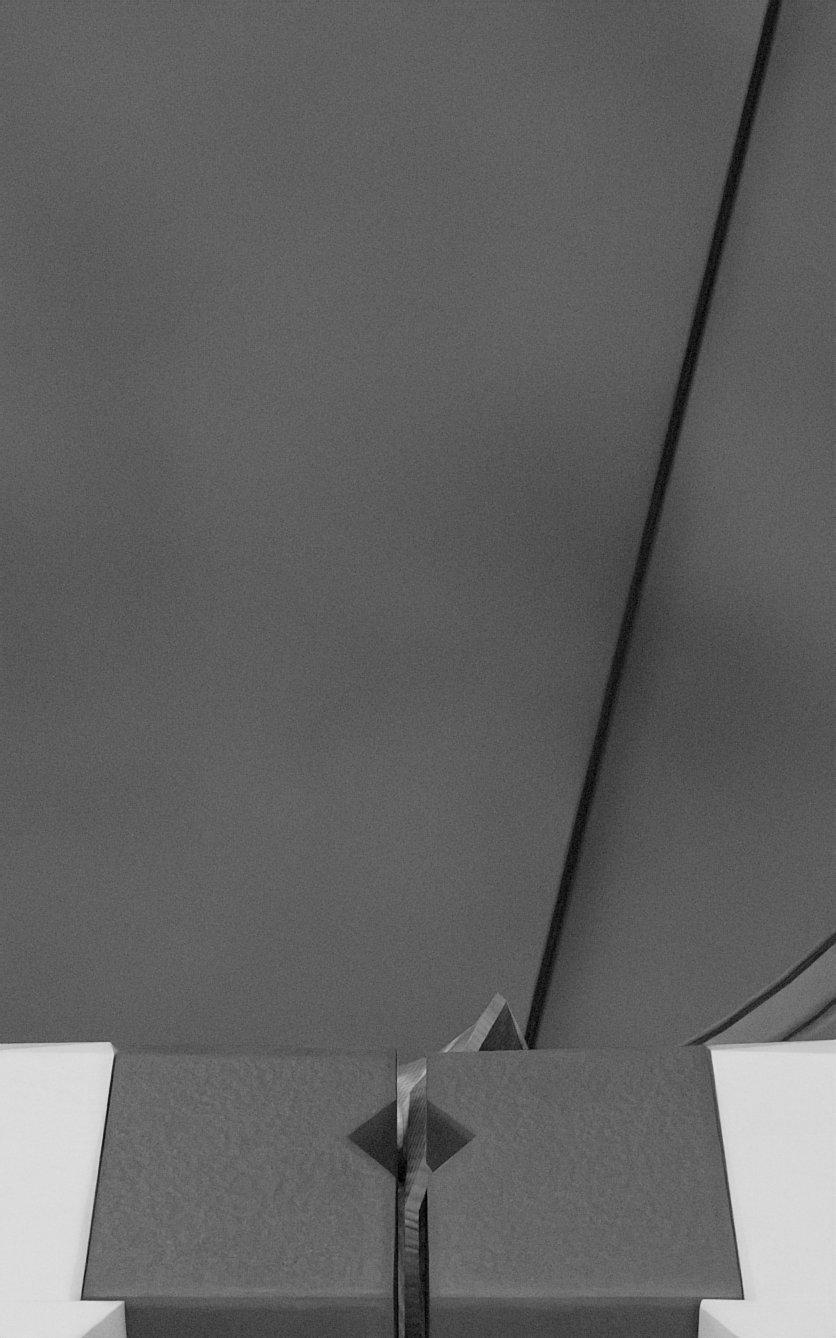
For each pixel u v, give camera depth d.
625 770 0.144
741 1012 0.143
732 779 0.144
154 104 0.144
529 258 0.142
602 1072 0.109
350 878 0.141
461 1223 0.102
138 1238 0.101
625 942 0.144
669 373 0.142
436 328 0.142
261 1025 0.141
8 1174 0.104
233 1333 0.099
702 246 0.142
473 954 0.141
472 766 0.141
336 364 0.143
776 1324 0.097
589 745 0.141
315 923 0.141
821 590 0.144
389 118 0.143
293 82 0.144
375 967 0.141
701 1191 0.103
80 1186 0.103
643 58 0.142
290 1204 0.103
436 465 0.142
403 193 0.143
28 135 0.145
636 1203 0.102
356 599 0.142
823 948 0.140
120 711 0.143
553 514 0.142
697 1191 0.103
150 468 0.143
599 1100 0.108
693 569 0.144
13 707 0.143
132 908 0.142
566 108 0.142
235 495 0.143
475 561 0.142
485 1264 0.100
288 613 0.142
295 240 0.143
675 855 0.144
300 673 0.142
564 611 0.141
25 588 0.143
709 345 0.145
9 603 0.143
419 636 0.142
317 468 0.143
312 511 0.142
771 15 0.143
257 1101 0.108
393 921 0.141
